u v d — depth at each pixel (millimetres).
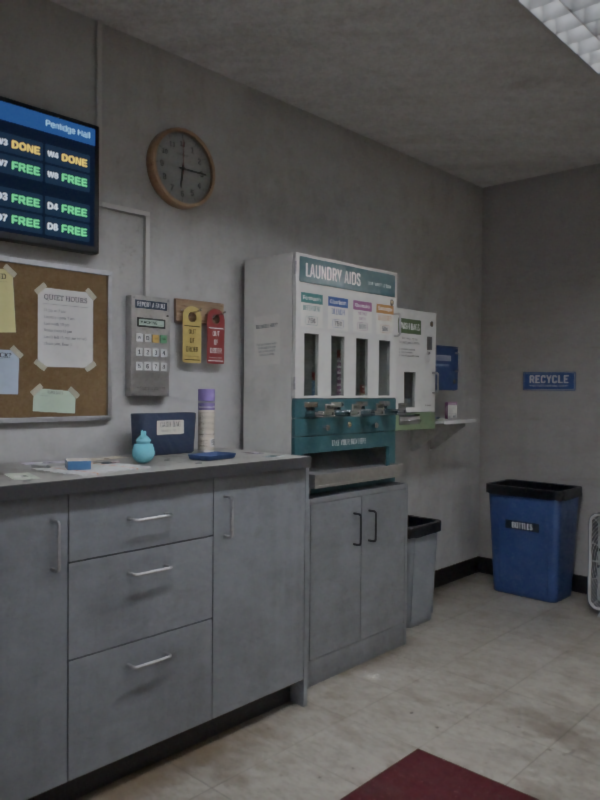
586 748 2279
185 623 2161
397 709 2548
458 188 4242
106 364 2491
